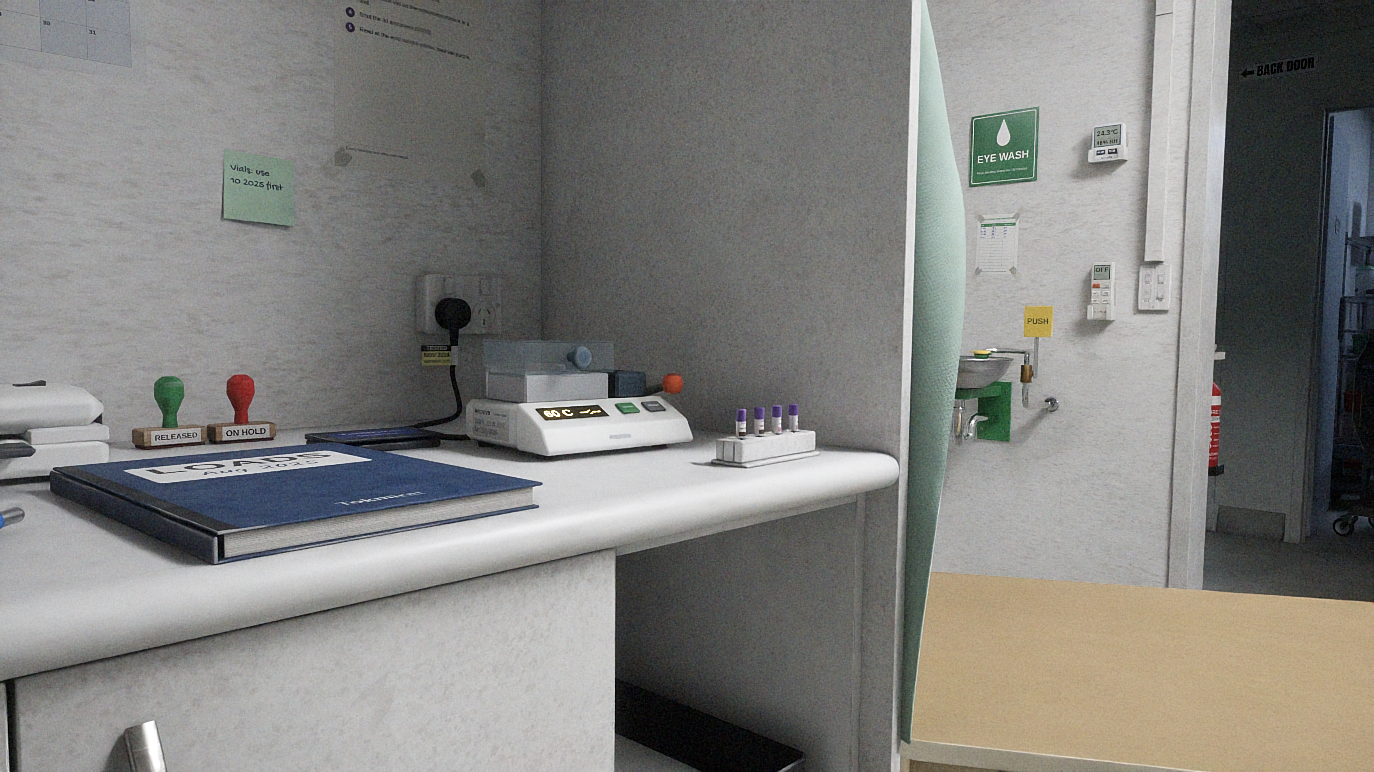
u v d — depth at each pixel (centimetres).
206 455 75.1
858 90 95.5
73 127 91.8
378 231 115.5
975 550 272.8
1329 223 448.7
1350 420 631.4
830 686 99.1
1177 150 230.7
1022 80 257.2
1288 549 431.4
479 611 60.8
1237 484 460.4
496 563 59.4
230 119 102.3
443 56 120.4
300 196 108.3
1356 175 597.3
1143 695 118.1
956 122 271.4
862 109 95.3
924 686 120.2
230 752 49.8
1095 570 248.9
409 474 67.0
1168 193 232.6
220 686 49.3
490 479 65.3
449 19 120.7
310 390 110.5
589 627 67.8
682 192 113.5
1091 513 249.0
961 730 107.2
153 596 45.2
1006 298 263.0
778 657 103.9
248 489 60.4
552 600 65.2
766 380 105.5
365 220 114.2
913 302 94.9
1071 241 249.7
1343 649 136.1
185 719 48.1
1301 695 118.8
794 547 101.7
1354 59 420.6
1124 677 124.1
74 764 44.6
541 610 64.5
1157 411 236.5
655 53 115.7
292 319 108.4
